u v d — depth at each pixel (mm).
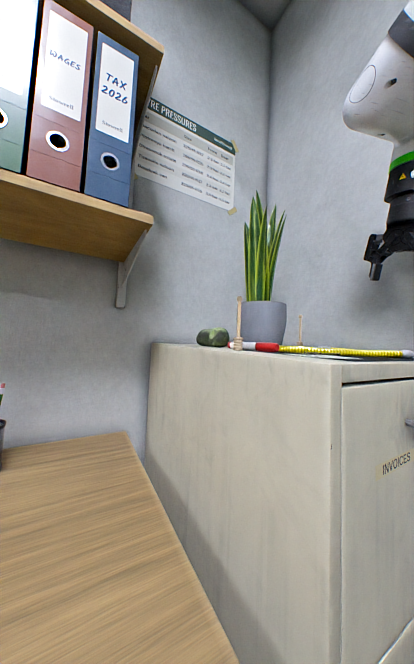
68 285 637
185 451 471
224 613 326
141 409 722
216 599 344
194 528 417
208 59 902
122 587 260
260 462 286
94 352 662
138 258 736
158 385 652
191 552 420
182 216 819
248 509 299
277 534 256
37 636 215
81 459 522
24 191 366
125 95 433
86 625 225
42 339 603
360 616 227
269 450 275
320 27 846
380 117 367
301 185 869
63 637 215
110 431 675
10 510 364
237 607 303
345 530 220
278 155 988
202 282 850
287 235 911
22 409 577
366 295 643
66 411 623
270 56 1080
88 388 651
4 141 342
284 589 243
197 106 869
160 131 789
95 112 406
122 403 695
